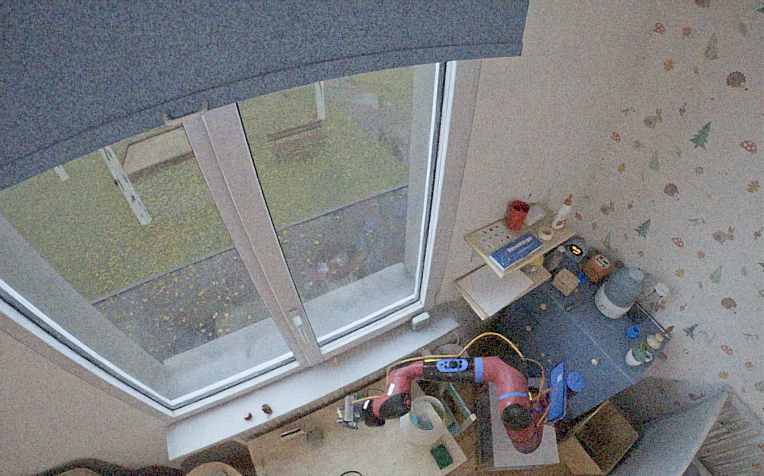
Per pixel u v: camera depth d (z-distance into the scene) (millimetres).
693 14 800
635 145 1238
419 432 1108
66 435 770
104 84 310
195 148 516
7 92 244
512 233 1194
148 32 304
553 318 1570
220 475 1119
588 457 1353
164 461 1236
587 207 1615
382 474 1224
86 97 306
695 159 1009
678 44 896
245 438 1327
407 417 1145
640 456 1238
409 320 1427
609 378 1307
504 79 777
